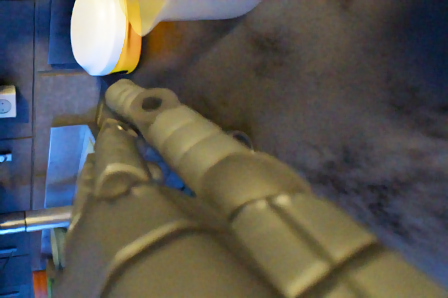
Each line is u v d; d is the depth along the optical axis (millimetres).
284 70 132
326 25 109
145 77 285
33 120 597
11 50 485
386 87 86
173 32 231
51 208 665
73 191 741
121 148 57
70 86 557
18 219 628
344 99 102
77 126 595
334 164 106
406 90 80
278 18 133
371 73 92
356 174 97
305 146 120
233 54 166
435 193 71
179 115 52
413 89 78
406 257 78
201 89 199
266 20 141
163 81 251
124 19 249
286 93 131
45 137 628
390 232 83
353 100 99
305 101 120
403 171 80
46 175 690
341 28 102
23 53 493
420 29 75
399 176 82
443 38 70
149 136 57
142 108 61
